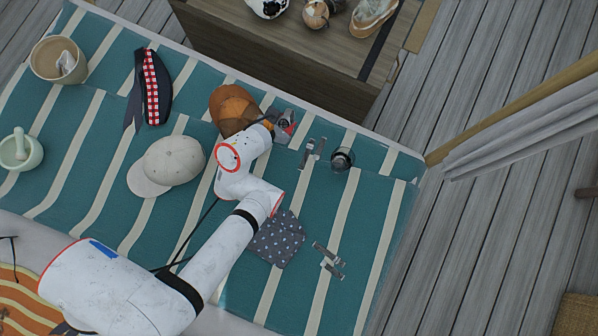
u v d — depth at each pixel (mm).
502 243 1611
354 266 1043
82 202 1077
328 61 1302
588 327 1363
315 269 1041
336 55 1308
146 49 1155
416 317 1543
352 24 1281
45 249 1054
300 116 1141
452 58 1802
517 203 1649
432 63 1805
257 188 833
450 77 1780
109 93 1152
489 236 1617
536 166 1686
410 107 1746
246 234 721
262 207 792
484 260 1595
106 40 1194
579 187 1666
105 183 1091
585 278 1580
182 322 546
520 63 1799
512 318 1544
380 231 1061
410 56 1803
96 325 508
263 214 790
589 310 1393
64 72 1124
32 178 1093
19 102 1142
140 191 1070
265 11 1250
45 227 1067
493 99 1756
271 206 825
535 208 1644
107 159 1107
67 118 1135
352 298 1023
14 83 1153
